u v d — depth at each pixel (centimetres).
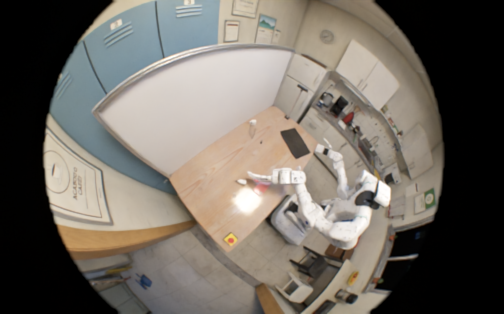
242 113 99.6
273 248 123.8
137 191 57.6
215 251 114.8
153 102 35.4
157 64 24.0
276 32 87.3
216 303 65.6
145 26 11.2
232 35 67.8
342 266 52.1
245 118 110.8
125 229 25.7
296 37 109.9
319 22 62.6
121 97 21.4
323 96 154.0
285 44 115.2
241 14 49.5
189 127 64.7
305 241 129.2
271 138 109.6
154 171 75.9
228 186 84.0
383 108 64.5
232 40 73.0
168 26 18.2
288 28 86.8
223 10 39.8
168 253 98.9
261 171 92.7
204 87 51.2
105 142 28.3
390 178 83.0
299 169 92.8
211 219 71.2
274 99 125.7
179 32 24.0
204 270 97.3
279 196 84.6
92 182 17.5
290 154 103.9
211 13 23.0
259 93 93.6
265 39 90.7
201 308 53.4
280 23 74.9
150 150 50.5
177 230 72.7
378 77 45.3
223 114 81.1
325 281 70.3
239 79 64.0
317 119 150.9
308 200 58.6
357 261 56.1
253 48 48.5
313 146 113.0
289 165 98.3
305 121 171.4
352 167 135.4
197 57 34.8
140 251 84.6
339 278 43.0
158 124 45.2
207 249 114.6
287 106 168.8
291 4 45.8
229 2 33.6
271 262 112.7
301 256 116.7
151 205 65.2
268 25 72.3
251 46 44.7
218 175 86.9
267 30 78.9
